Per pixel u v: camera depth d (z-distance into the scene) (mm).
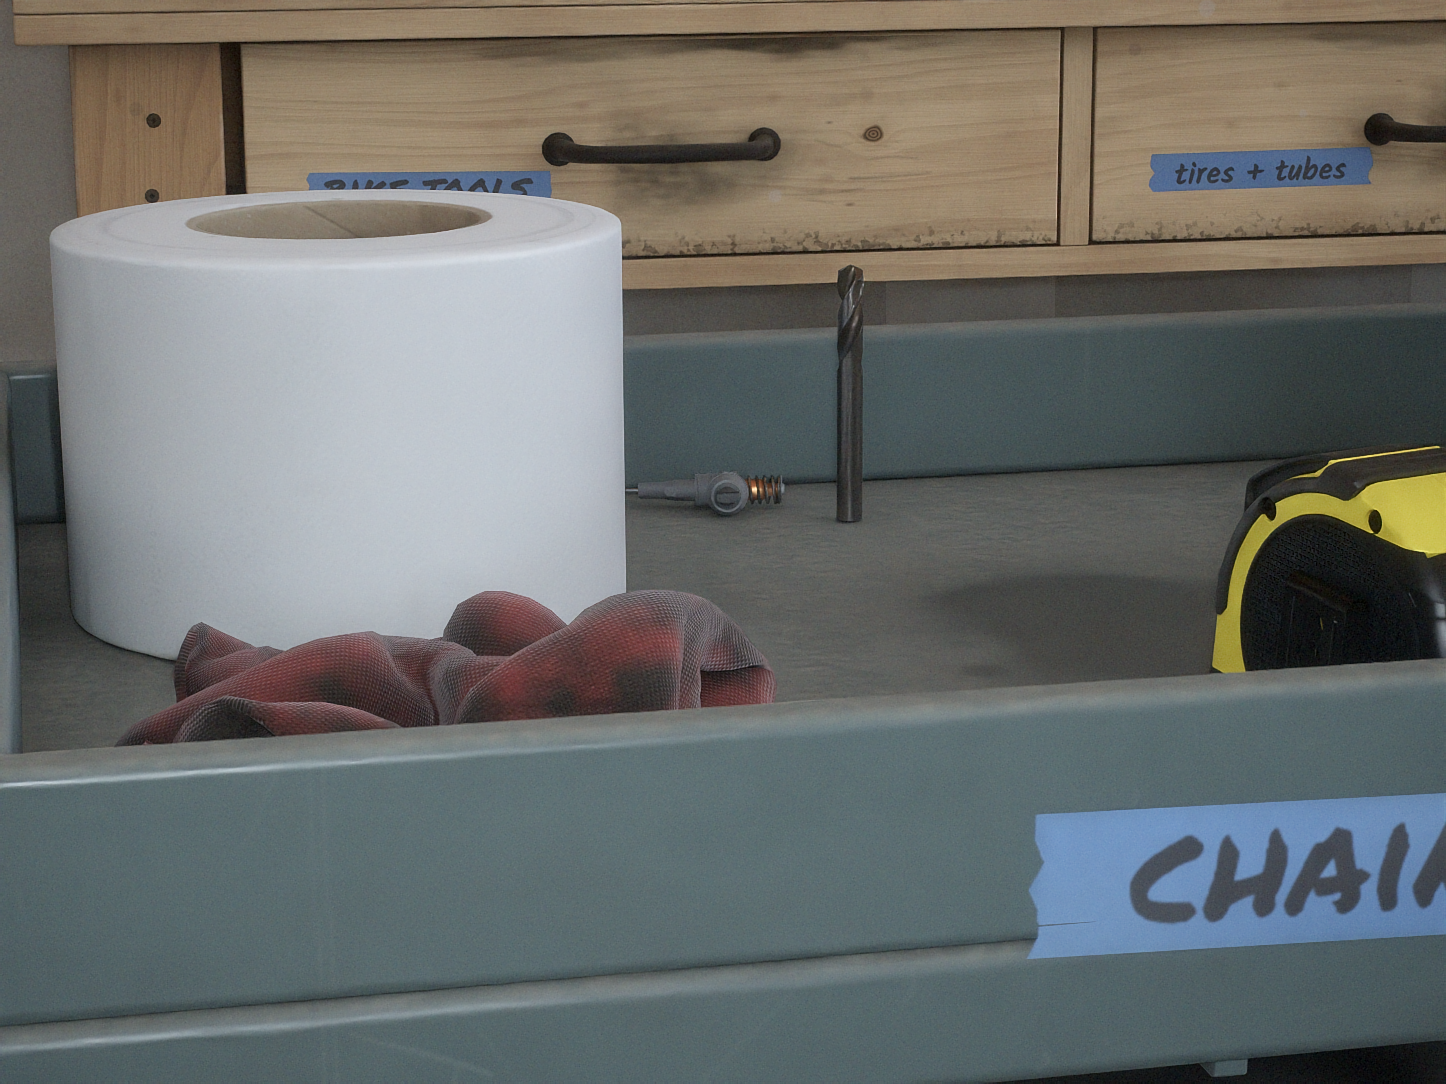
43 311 2425
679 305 2515
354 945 592
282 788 582
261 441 801
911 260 2003
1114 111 2004
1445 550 653
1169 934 629
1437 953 643
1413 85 2037
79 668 821
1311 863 631
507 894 596
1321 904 634
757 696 692
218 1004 590
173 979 586
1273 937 634
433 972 597
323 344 795
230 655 722
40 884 576
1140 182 2018
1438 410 1072
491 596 736
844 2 1928
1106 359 1042
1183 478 1039
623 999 607
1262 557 694
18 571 883
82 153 1894
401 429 803
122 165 1900
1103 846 621
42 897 577
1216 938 631
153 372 807
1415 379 1068
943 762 610
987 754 611
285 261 793
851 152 1979
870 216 1991
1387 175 2048
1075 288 2572
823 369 1022
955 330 1030
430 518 811
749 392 1018
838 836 608
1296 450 1065
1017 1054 627
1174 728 619
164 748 583
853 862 610
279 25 1869
